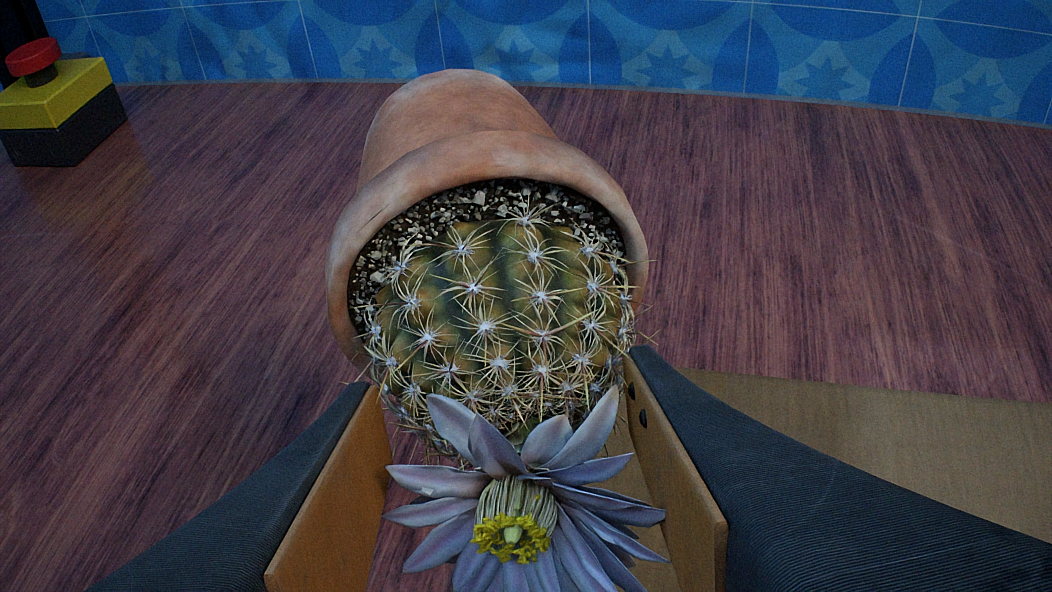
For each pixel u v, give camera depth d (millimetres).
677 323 321
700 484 68
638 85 481
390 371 114
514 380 109
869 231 358
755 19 432
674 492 79
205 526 69
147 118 522
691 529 71
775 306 324
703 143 429
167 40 536
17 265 397
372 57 511
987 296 317
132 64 558
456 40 488
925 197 377
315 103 509
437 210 121
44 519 265
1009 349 292
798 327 314
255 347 330
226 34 522
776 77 454
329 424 95
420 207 120
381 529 257
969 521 51
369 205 119
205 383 315
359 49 508
